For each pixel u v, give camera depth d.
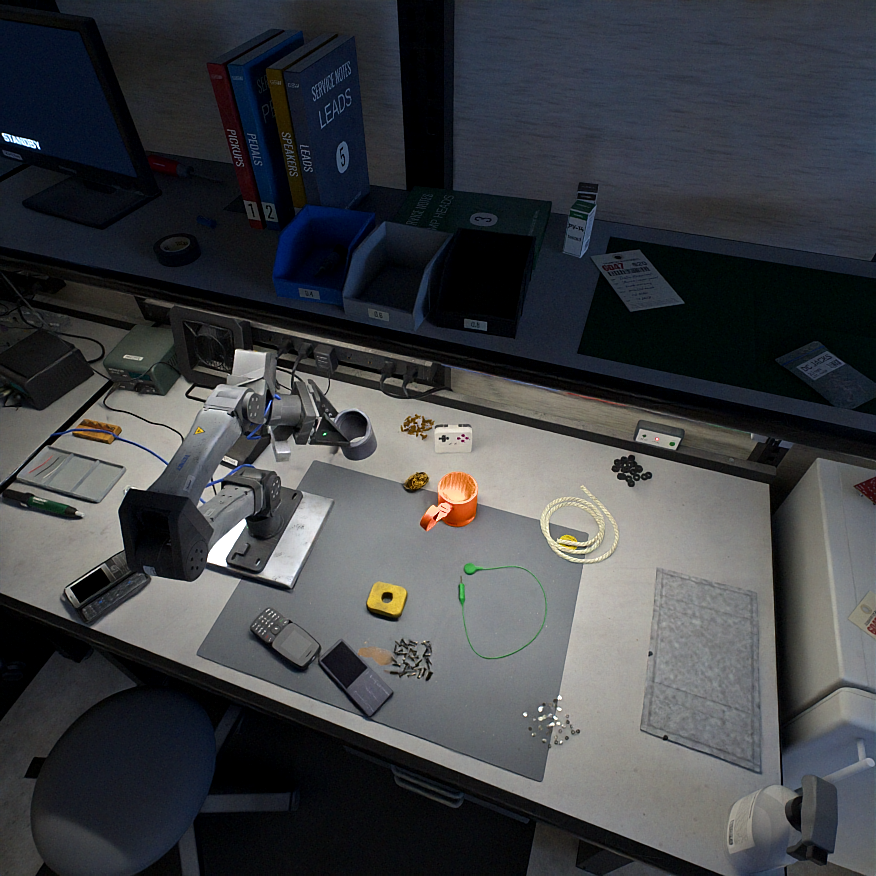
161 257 0.859
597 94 0.942
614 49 0.891
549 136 1.013
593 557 1.097
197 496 0.810
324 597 1.049
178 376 1.432
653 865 0.790
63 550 1.123
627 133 0.969
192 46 1.112
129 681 1.717
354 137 0.911
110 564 1.082
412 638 0.996
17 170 1.107
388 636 0.999
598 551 1.106
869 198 0.920
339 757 1.573
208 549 0.830
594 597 1.044
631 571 1.077
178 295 0.829
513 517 1.157
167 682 1.704
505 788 0.848
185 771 1.121
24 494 1.185
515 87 0.975
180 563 0.769
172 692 1.231
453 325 0.754
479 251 0.814
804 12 0.790
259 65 0.788
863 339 0.735
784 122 0.886
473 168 1.100
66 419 1.357
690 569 1.078
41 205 0.973
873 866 1.291
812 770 1.037
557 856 1.424
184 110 1.218
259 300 0.809
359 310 0.769
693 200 1.010
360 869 1.410
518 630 1.003
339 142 0.871
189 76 1.158
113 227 0.949
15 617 1.509
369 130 1.114
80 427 1.314
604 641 0.990
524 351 0.729
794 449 1.321
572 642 0.990
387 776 1.541
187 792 1.102
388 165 1.153
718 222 1.022
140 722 1.176
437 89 0.888
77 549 1.124
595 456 1.261
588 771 0.861
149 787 1.099
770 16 0.804
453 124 1.053
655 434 1.208
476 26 0.931
